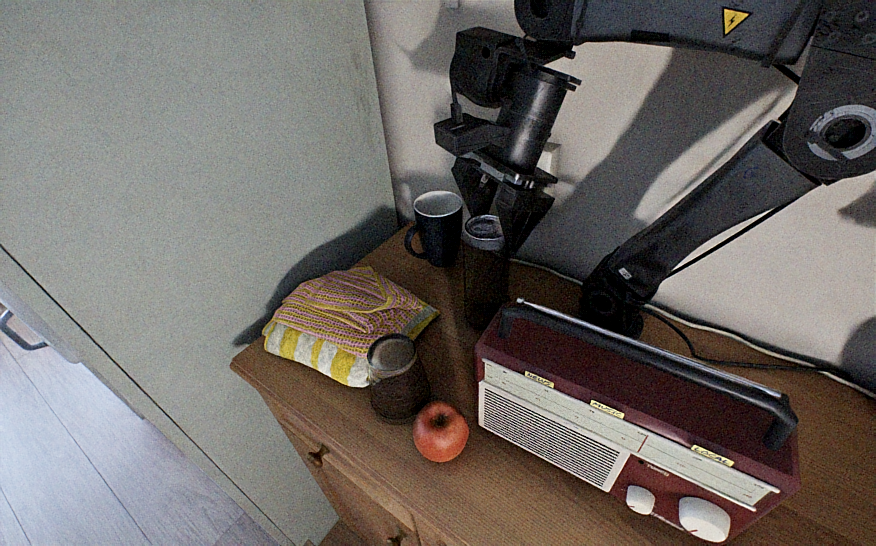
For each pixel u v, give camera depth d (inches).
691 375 11.81
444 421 17.35
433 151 28.35
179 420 23.29
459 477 17.33
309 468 31.30
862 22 9.20
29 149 14.38
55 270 16.18
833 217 17.32
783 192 12.27
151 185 17.96
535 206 17.62
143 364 20.43
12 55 13.29
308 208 25.78
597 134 21.10
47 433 53.26
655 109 18.90
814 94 10.35
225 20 18.14
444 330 23.73
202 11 17.29
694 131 18.49
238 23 18.63
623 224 23.15
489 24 21.10
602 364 14.34
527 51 15.70
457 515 16.21
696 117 18.13
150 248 18.83
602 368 14.21
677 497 14.01
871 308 18.43
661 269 16.33
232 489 28.95
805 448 17.77
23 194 14.65
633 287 17.67
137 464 49.68
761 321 21.72
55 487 47.90
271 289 25.56
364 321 20.71
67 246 16.23
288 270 26.17
